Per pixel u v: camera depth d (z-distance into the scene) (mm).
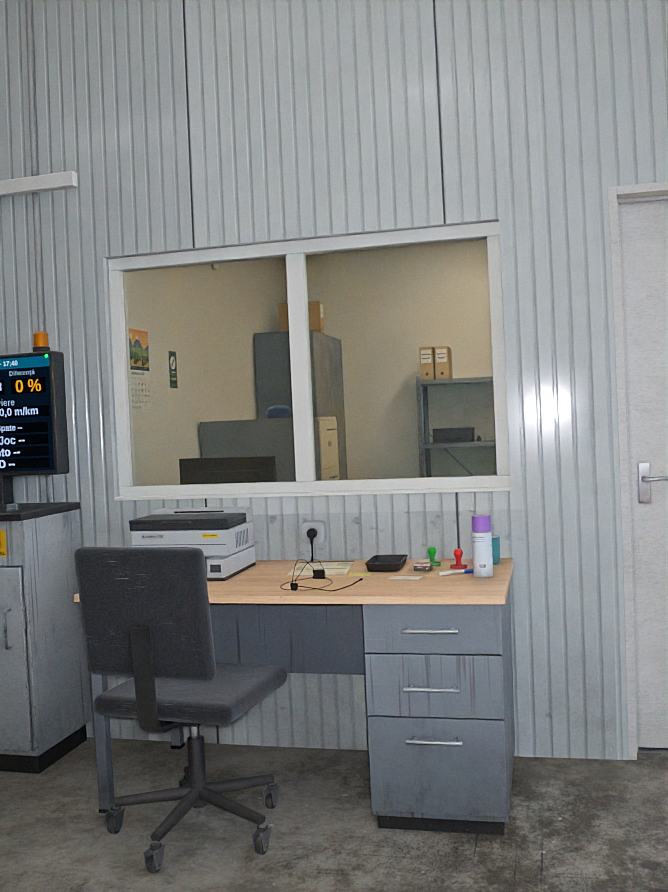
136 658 2524
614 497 3182
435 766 2673
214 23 3482
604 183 3156
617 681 3199
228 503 3530
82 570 2561
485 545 2896
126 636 2543
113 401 3670
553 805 2855
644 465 3252
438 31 3277
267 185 3451
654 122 3108
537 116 3203
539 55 3194
